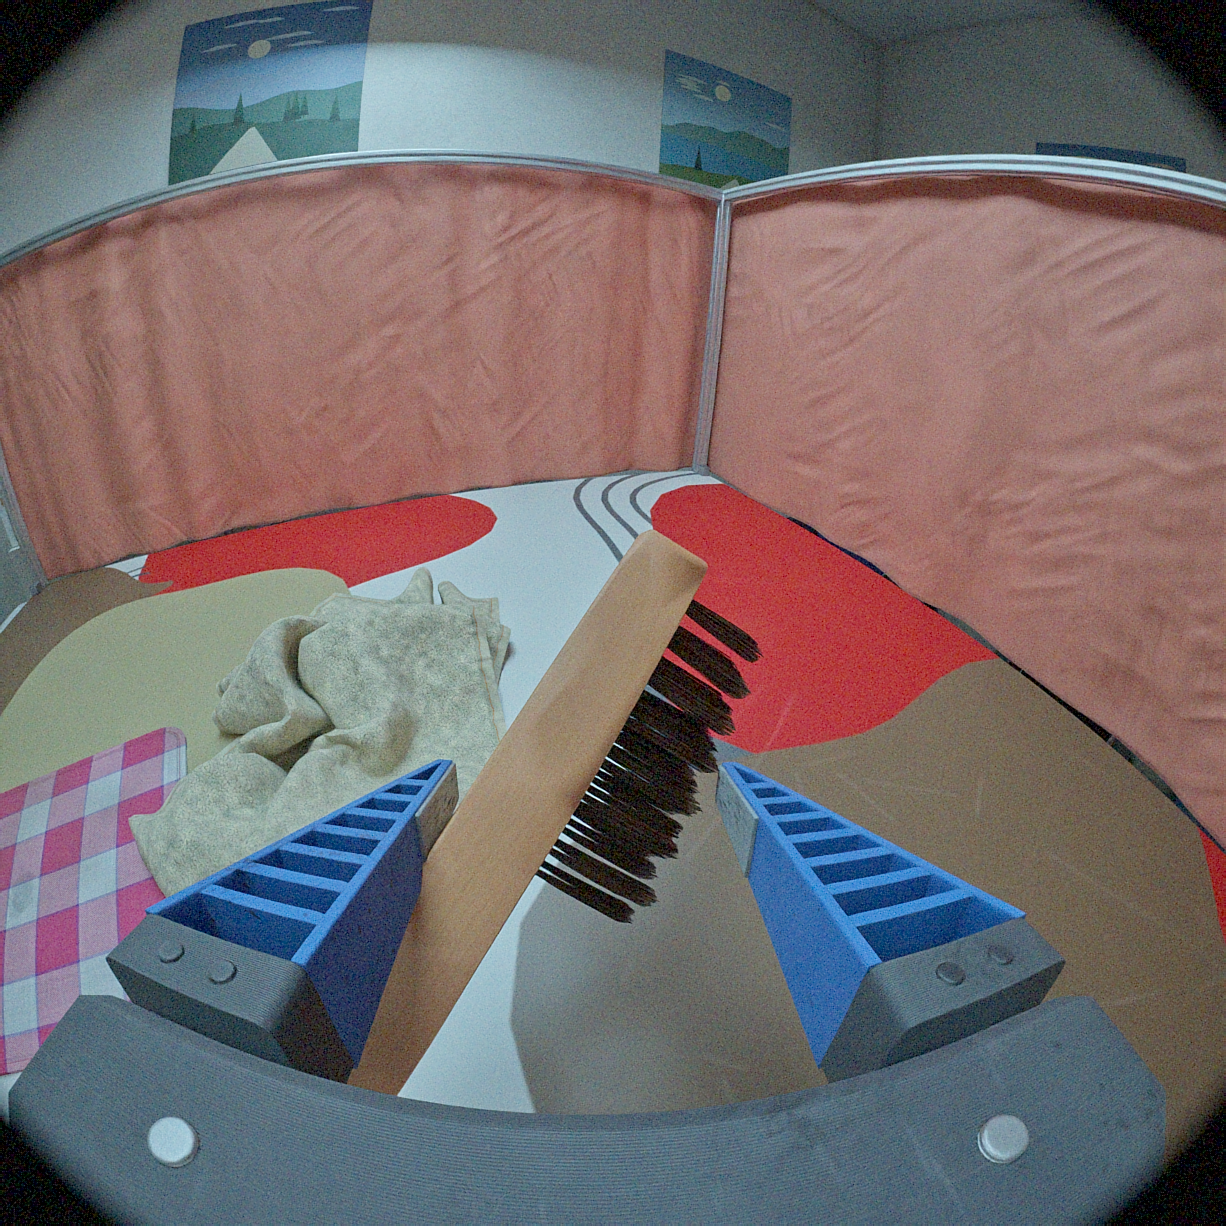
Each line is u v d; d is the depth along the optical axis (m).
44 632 0.387
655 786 0.128
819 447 0.683
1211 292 0.147
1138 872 0.211
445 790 0.123
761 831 0.102
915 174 0.360
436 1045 0.169
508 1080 0.159
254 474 0.625
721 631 0.153
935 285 0.424
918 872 0.074
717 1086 0.159
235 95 0.458
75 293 0.334
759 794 0.120
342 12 0.428
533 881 0.254
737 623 0.492
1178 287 0.176
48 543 0.477
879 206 0.442
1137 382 0.253
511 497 0.772
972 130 0.739
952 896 0.064
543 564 0.579
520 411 0.765
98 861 0.193
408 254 0.563
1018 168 0.247
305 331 0.559
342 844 0.087
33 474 0.415
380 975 0.071
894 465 0.567
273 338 0.538
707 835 0.286
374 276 0.552
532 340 0.709
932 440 0.498
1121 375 0.267
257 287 0.485
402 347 0.638
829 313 0.583
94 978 0.131
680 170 0.959
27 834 0.181
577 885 0.121
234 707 0.298
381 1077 0.075
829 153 1.033
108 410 0.450
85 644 0.381
